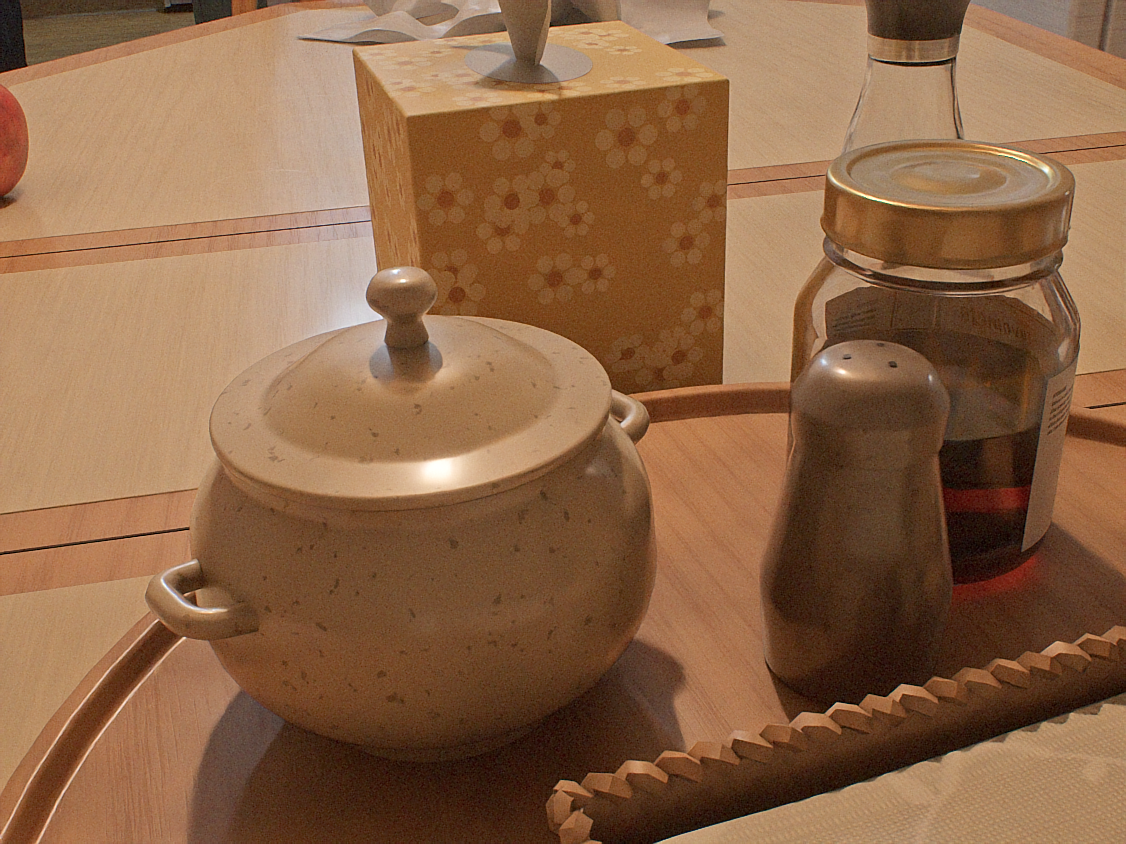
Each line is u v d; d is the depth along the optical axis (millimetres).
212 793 273
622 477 266
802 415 268
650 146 442
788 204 704
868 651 278
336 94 963
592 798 226
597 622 256
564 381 270
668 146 444
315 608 240
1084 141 788
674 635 314
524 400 257
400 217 460
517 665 246
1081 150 772
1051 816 227
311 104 939
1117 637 257
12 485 465
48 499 456
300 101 949
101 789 275
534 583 243
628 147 439
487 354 261
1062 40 1031
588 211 446
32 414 515
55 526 441
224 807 269
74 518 445
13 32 3883
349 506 235
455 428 246
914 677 286
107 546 428
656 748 280
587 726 287
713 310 479
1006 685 250
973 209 283
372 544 239
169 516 443
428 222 430
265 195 754
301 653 244
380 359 257
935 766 240
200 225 713
